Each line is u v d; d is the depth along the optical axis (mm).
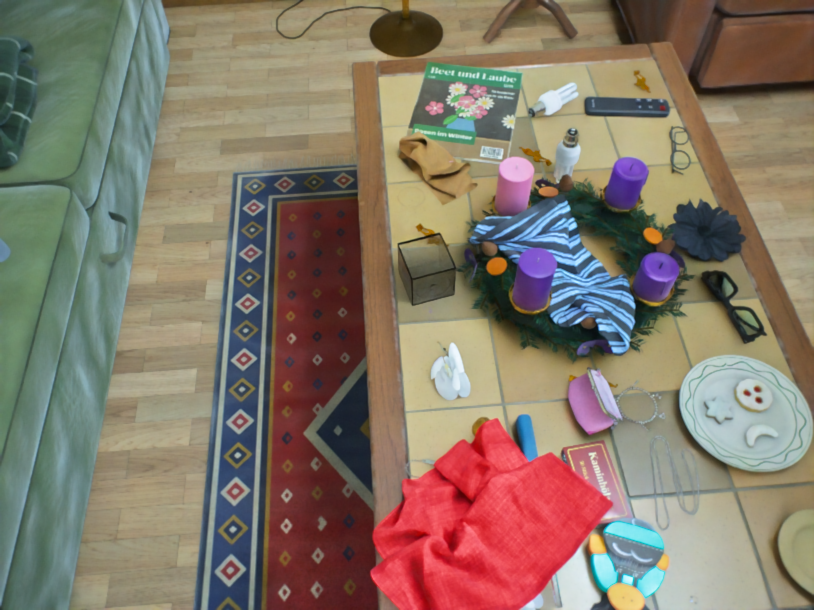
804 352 1110
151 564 1514
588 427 1016
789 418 1036
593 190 1242
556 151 1273
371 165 1362
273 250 1992
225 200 2110
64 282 1480
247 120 2310
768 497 981
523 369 1103
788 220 2025
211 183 2151
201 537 1542
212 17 2638
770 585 916
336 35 2561
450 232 1264
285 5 2673
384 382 1094
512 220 1162
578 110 1441
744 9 1997
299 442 1661
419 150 1312
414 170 1351
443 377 1069
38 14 1920
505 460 982
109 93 1811
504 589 883
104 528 1560
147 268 1970
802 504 975
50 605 1347
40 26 1889
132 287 1934
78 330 1554
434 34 2518
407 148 1341
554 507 947
